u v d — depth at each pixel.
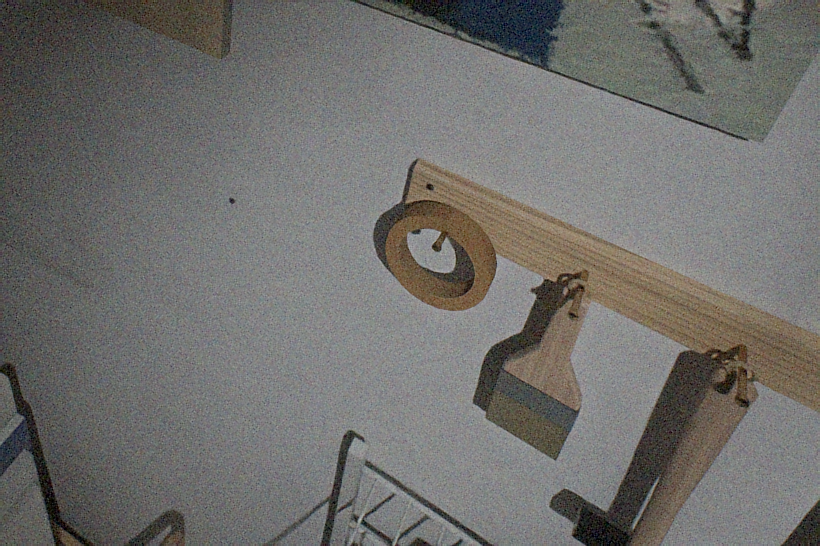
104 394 1.404
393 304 0.913
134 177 1.064
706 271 0.690
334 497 1.165
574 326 0.729
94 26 0.957
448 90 0.734
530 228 0.738
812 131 0.594
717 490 0.796
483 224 0.765
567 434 0.800
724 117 0.601
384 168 0.822
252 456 1.236
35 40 1.031
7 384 1.425
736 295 0.687
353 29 0.757
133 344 1.274
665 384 0.768
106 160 1.078
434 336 0.902
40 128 1.124
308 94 0.828
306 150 0.869
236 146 0.927
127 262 1.172
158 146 1.005
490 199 0.750
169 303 1.164
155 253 1.123
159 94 0.955
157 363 1.261
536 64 0.676
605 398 0.814
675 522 0.843
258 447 1.215
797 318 0.670
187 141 0.970
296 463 1.178
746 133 0.599
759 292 0.675
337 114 0.820
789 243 0.643
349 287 0.940
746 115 0.592
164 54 0.916
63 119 1.085
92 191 1.132
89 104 1.038
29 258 1.320
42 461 1.677
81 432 1.520
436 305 0.778
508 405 0.825
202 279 1.092
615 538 0.830
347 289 0.943
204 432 1.281
